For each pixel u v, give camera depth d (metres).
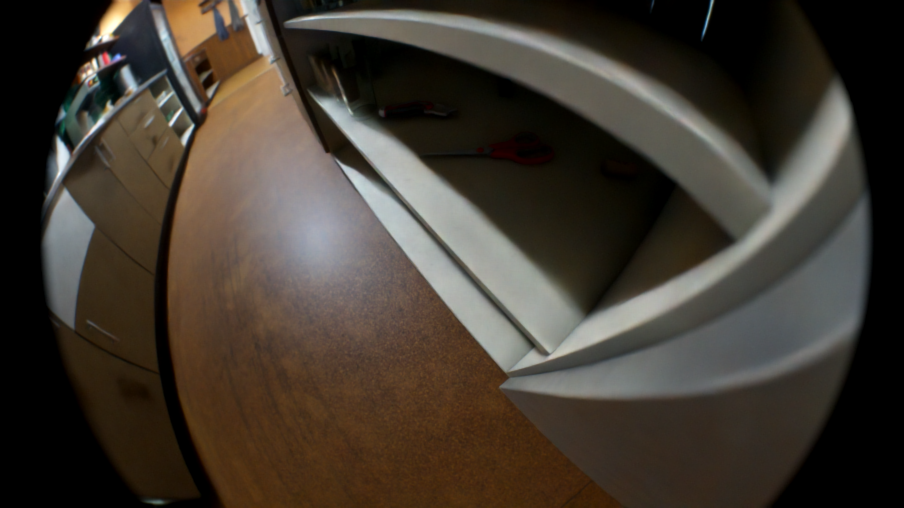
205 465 0.314
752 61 0.081
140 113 0.607
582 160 0.381
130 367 0.248
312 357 0.595
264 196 0.946
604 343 0.122
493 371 0.574
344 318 0.658
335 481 0.404
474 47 0.092
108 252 0.310
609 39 0.089
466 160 0.386
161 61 0.816
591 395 0.098
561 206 0.332
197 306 0.661
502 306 0.271
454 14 0.108
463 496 0.397
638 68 0.066
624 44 0.087
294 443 0.452
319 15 0.244
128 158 0.512
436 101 0.494
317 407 0.519
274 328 0.636
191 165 1.264
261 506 0.294
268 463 0.399
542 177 0.362
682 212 0.158
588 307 0.256
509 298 0.269
